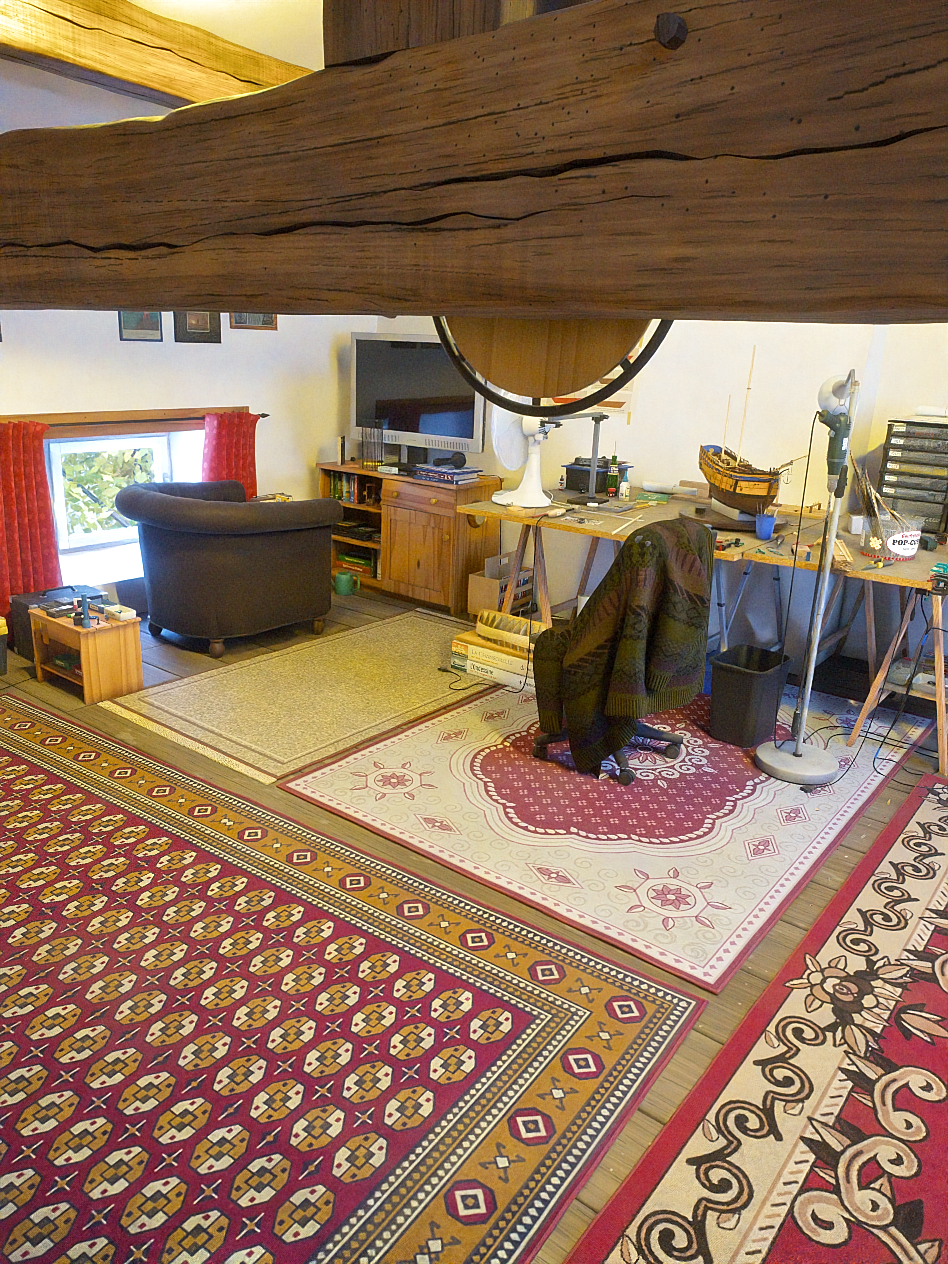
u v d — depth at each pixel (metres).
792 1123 1.847
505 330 1.329
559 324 1.273
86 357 4.487
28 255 1.530
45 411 4.385
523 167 0.929
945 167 0.706
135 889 2.534
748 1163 1.753
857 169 0.743
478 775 3.279
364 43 1.027
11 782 3.098
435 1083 1.913
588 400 1.267
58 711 3.700
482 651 4.185
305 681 4.105
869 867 2.784
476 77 0.943
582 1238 1.586
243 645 4.568
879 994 2.232
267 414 5.320
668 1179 1.713
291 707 3.812
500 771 3.315
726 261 0.824
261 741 3.482
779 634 4.408
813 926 2.483
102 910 2.436
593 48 0.858
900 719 3.937
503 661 4.122
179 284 1.305
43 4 2.614
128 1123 1.788
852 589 4.670
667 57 0.817
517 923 2.447
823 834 2.967
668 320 1.177
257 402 5.347
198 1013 2.083
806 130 0.761
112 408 4.649
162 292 1.333
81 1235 1.564
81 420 4.512
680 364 4.717
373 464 5.636
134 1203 1.624
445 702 3.930
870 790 3.282
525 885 2.623
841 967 2.325
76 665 3.902
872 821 3.076
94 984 2.162
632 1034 2.070
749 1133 1.820
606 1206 1.648
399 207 1.037
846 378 3.204
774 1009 2.166
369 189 1.059
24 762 3.243
